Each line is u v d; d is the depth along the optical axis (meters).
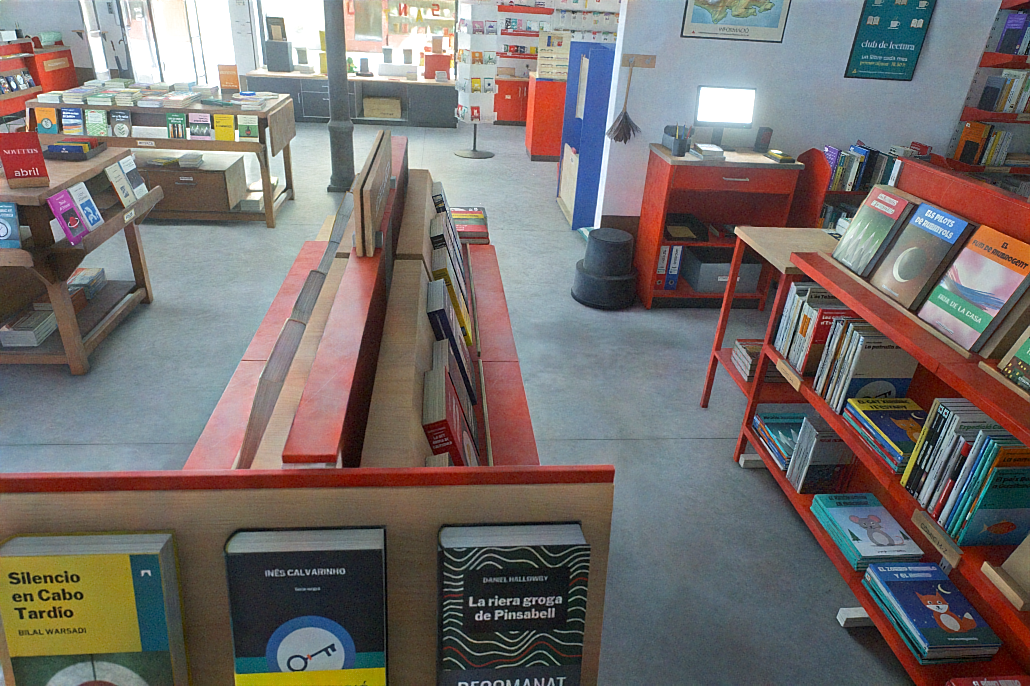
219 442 1.228
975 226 1.852
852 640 2.069
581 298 4.217
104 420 2.854
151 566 0.611
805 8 3.865
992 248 1.748
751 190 3.904
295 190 6.137
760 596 2.203
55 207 2.810
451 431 0.950
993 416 1.518
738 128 4.021
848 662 1.998
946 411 1.682
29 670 0.627
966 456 1.622
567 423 3.033
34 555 0.604
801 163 3.852
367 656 0.657
